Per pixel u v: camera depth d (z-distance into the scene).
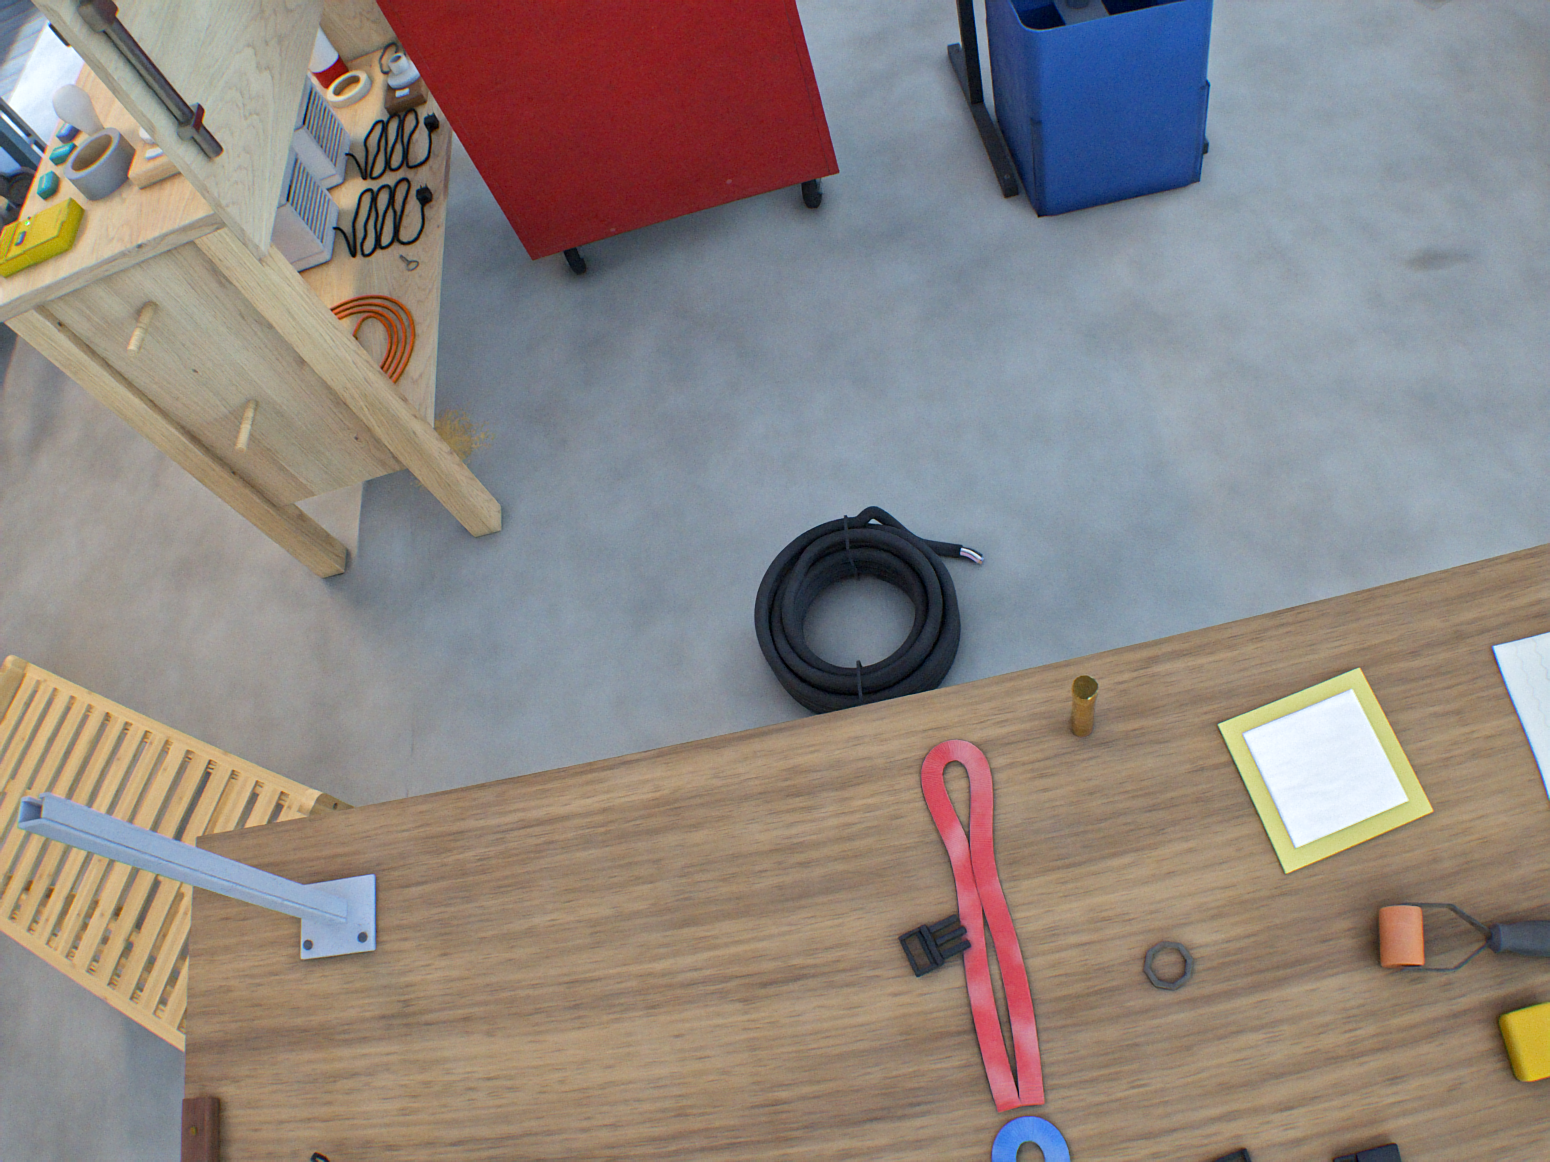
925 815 0.851
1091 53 1.762
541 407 2.207
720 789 0.902
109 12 1.072
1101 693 0.859
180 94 1.233
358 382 1.649
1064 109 1.870
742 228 2.299
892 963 0.806
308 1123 0.851
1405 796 0.758
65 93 1.383
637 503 2.041
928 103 2.347
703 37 1.809
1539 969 0.682
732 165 2.080
